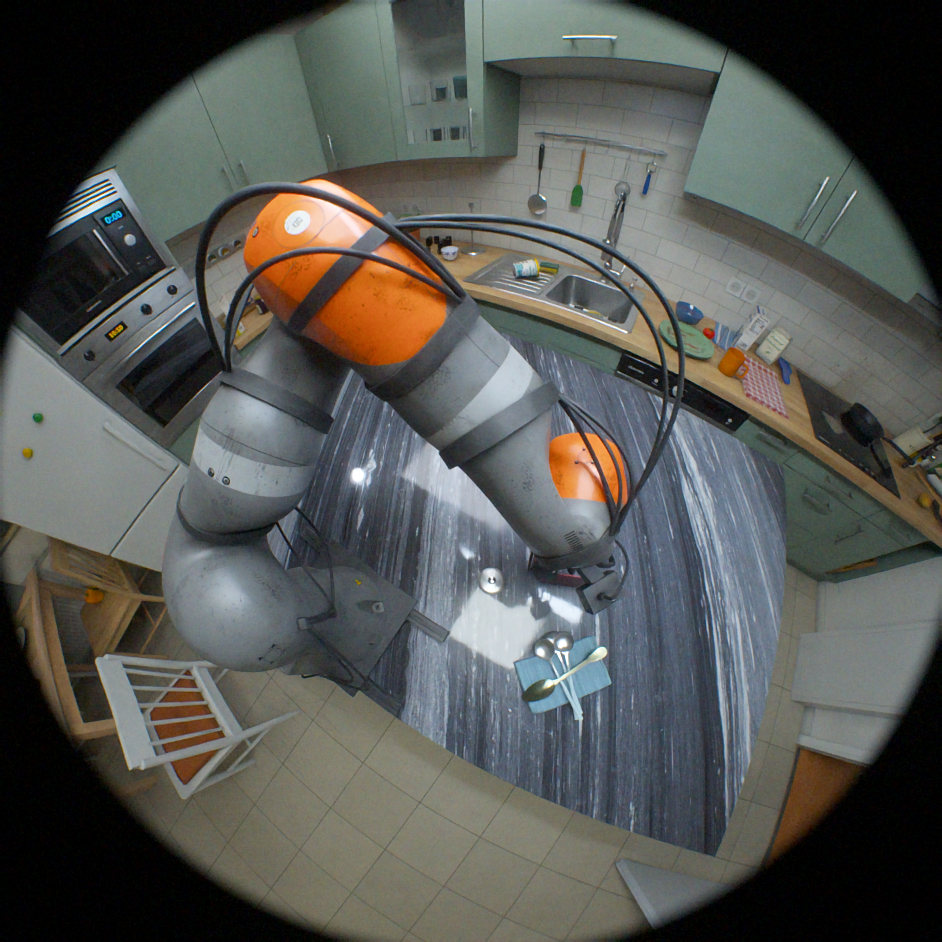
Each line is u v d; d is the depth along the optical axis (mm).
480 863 703
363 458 874
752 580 639
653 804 384
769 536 701
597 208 1031
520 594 673
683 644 578
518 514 300
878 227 326
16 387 342
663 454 866
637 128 667
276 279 146
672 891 474
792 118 294
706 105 485
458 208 1353
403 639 620
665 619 616
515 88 689
